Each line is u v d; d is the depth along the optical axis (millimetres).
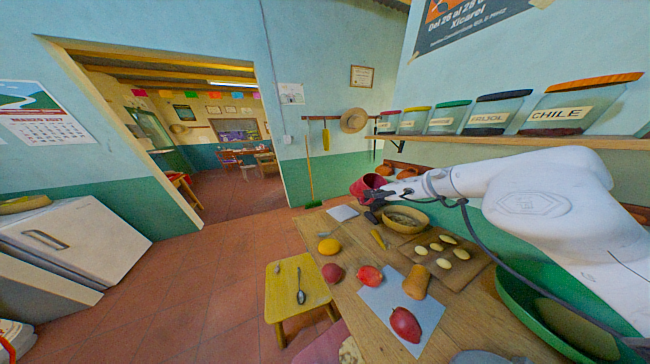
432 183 241
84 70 1989
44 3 703
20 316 792
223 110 3903
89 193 1109
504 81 396
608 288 130
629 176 296
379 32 1361
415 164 689
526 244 451
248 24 1004
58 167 982
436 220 684
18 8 686
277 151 1540
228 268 1154
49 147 925
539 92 356
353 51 1353
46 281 790
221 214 1945
